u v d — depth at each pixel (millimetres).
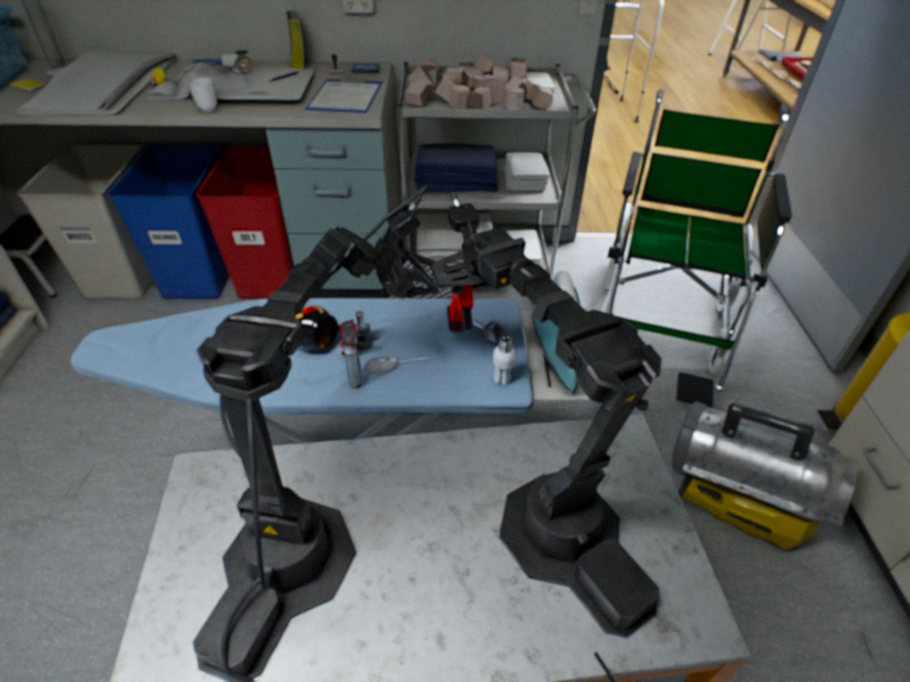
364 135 2164
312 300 1403
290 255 2639
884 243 2184
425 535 1025
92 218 2432
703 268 2184
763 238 2248
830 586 1801
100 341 1285
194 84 2077
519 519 1041
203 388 1190
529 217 3073
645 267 3017
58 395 2302
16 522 1902
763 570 1834
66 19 2406
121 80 2271
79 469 2054
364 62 2542
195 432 2183
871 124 2252
